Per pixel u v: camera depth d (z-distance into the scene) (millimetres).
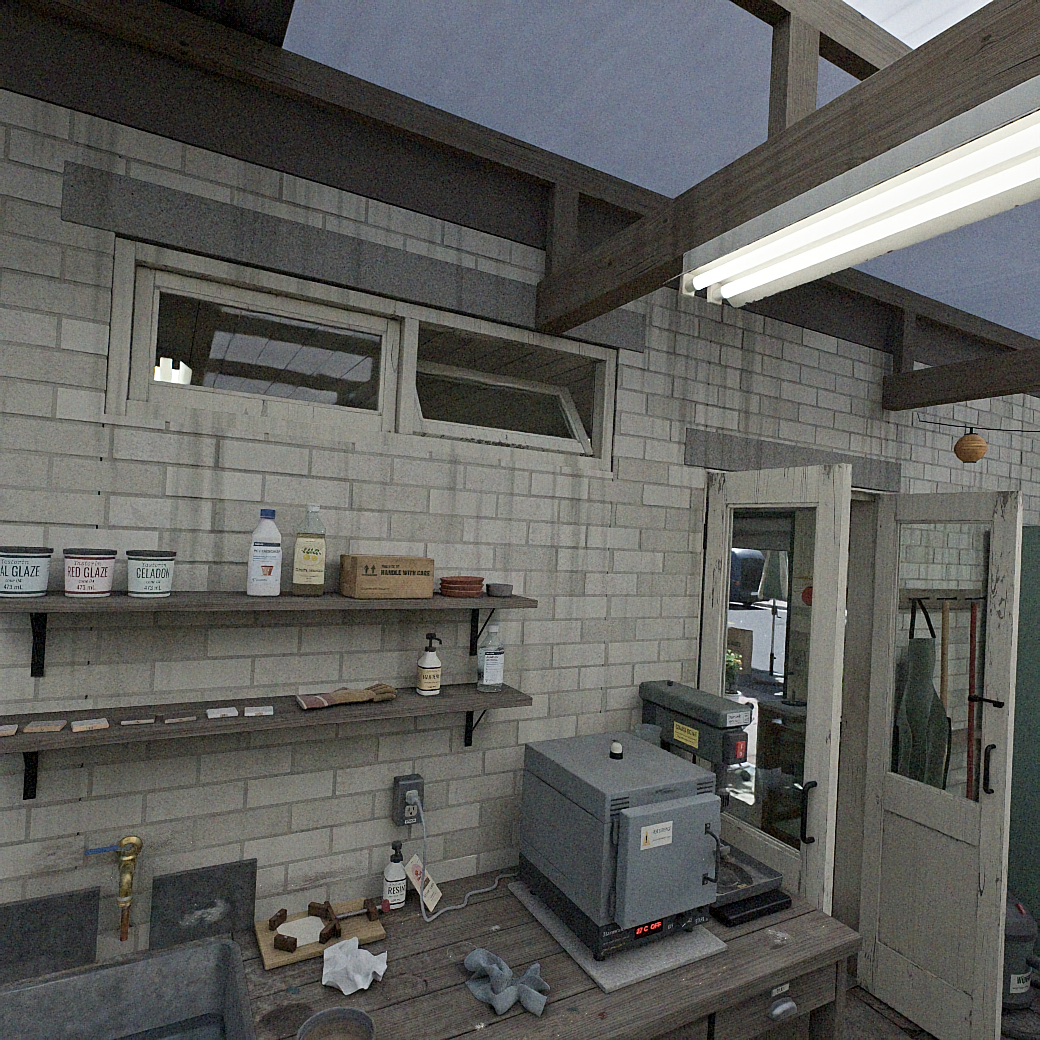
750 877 1834
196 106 1505
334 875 1685
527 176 1852
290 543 1621
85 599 1269
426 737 1798
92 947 1391
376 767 1731
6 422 1347
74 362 1401
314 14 1403
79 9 1329
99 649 1432
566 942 1533
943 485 2996
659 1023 1324
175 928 1466
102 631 1432
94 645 1426
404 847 1772
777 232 1170
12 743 1195
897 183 995
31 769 1368
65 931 1368
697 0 1283
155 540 1477
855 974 2781
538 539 1961
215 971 1467
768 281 1289
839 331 2622
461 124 1736
